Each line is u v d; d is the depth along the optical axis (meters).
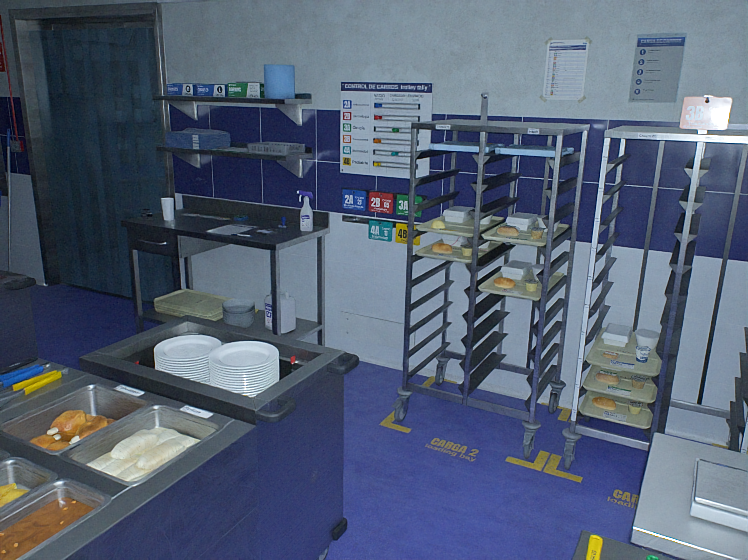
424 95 3.749
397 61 3.799
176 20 4.499
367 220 4.147
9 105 5.569
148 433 1.721
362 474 3.106
